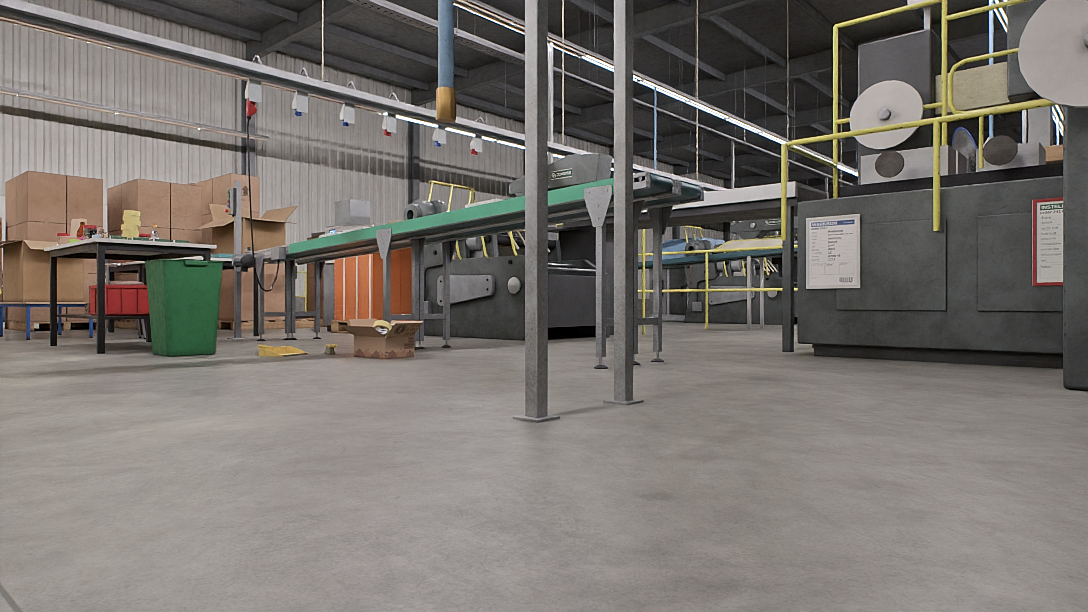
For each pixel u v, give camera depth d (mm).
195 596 805
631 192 2363
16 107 13333
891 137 4821
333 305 8133
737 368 3588
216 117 16148
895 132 4804
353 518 1096
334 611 766
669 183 3544
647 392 2630
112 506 1160
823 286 4293
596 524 1066
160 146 15233
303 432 1820
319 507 1154
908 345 3989
